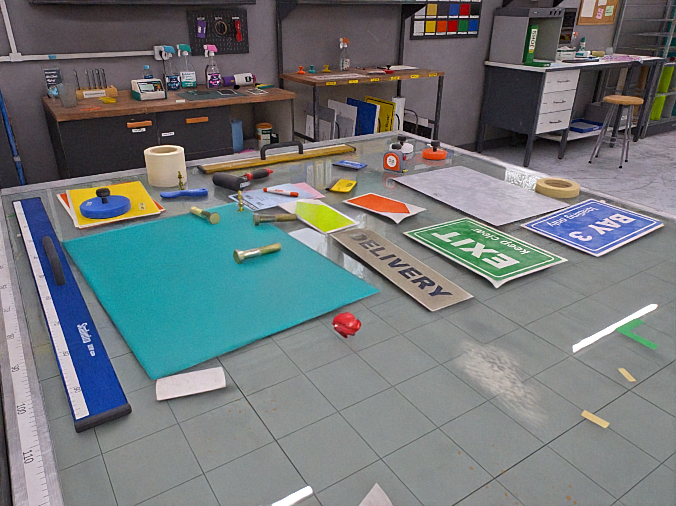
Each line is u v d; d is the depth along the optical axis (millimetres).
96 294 1005
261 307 968
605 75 6186
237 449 676
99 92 3075
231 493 616
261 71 3821
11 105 3057
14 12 2901
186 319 929
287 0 3580
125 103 2931
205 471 644
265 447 680
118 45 3245
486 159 1891
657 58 5402
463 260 1133
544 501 610
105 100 2912
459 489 624
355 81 3636
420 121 4390
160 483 628
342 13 4002
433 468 652
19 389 760
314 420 724
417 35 4453
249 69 3766
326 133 3851
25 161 3206
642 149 5565
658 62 5483
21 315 937
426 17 4433
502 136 5578
